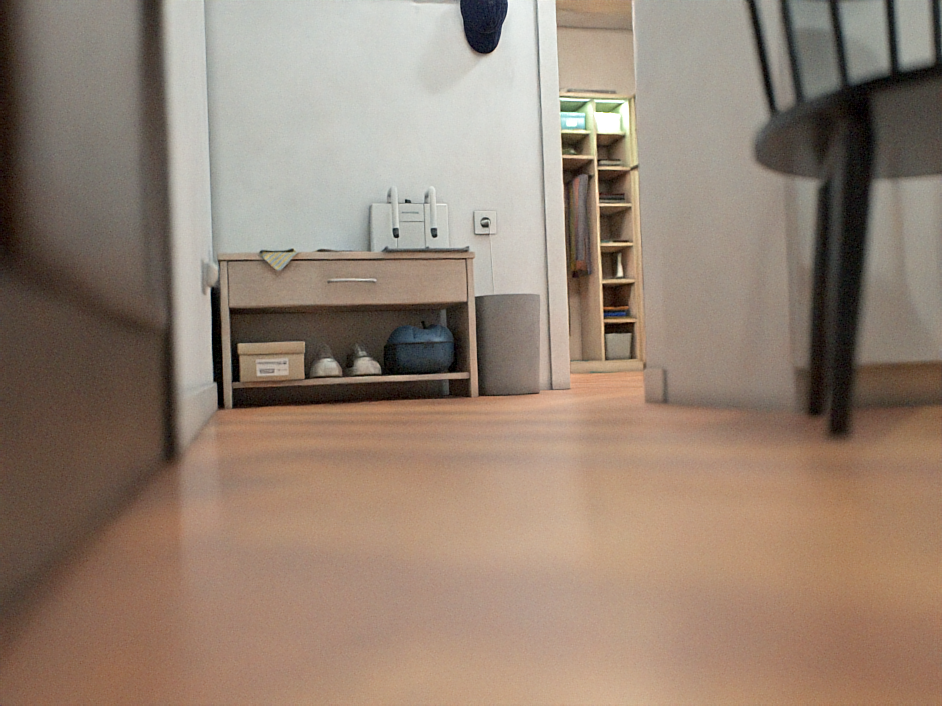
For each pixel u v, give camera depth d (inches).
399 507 27.54
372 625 15.11
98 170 25.36
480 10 125.09
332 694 11.97
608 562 19.08
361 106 124.95
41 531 17.69
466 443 48.71
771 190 64.43
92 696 12.25
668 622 14.64
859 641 13.33
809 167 56.19
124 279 27.86
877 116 45.79
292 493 31.57
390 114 125.92
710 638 13.74
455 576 18.36
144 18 38.03
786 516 23.62
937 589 16.00
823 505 25.09
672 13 78.10
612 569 18.44
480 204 128.80
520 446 45.83
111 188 27.77
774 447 40.77
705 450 40.60
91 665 13.56
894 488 27.61
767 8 64.14
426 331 113.17
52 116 19.35
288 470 38.85
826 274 56.74
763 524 22.63
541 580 17.75
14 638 15.13
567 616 15.20
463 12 126.88
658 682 11.96
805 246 62.08
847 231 44.13
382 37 125.87
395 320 125.47
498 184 129.51
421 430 59.56
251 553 21.44
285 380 108.67
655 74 81.67
